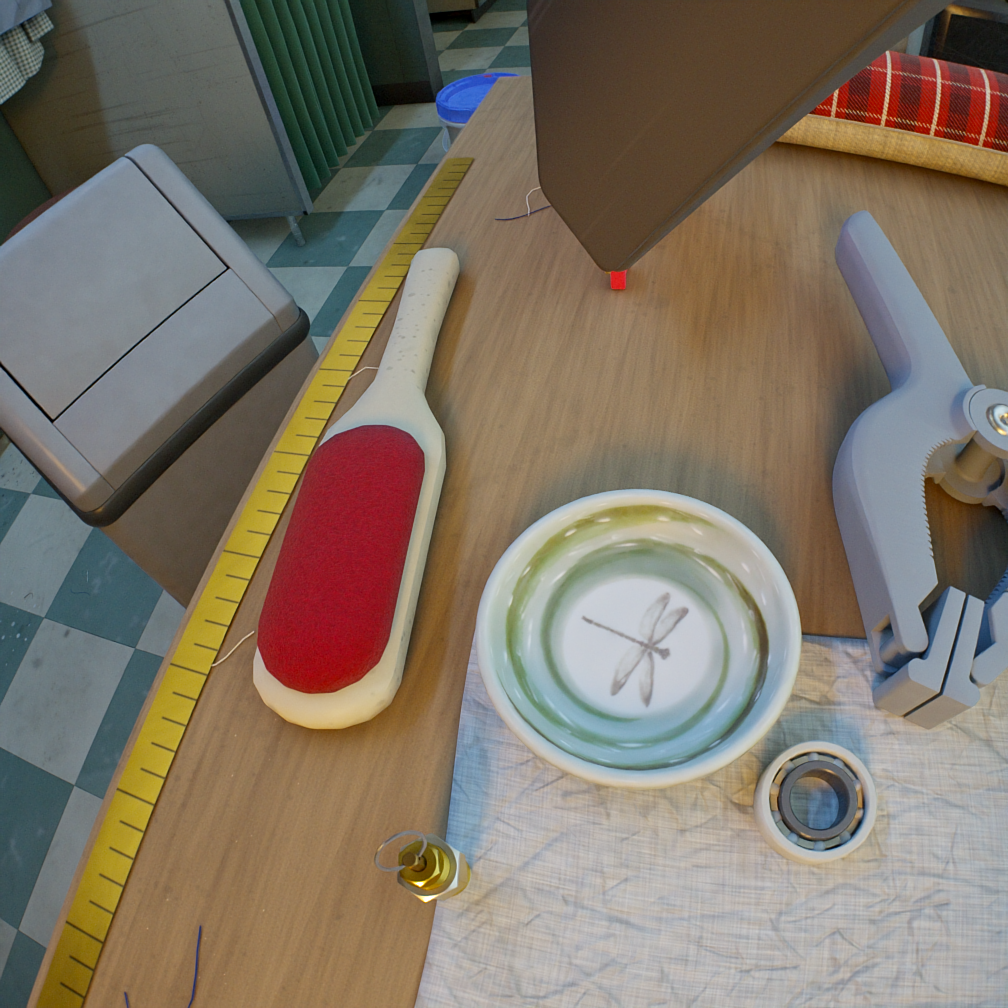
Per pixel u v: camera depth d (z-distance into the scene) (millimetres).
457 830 191
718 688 195
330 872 188
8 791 1130
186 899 186
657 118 50
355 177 2235
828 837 166
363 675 205
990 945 148
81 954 176
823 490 240
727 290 308
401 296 335
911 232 321
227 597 247
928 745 184
